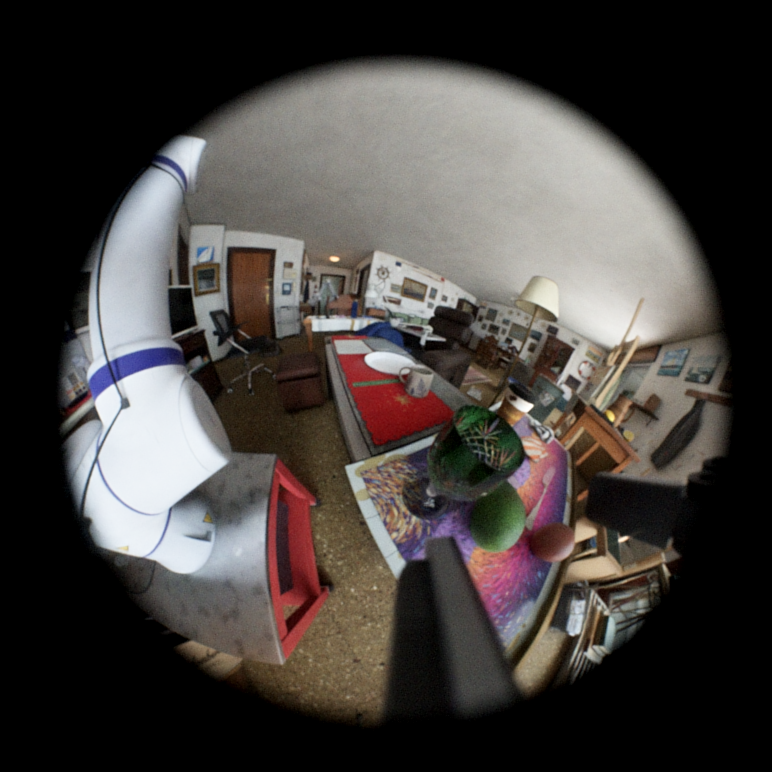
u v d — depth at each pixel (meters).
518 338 3.794
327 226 1.279
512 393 0.256
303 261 2.151
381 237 1.783
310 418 1.035
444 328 1.486
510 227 0.631
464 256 1.860
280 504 0.309
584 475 0.697
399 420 0.396
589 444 0.723
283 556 0.179
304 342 2.566
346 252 2.616
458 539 0.105
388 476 0.172
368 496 0.144
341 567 0.315
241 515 0.121
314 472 0.696
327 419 1.075
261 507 0.160
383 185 0.503
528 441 0.246
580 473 0.761
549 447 0.259
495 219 0.629
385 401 0.456
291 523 0.309
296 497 0.402
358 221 1.229
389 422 0.382
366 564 0.353
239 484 0.169
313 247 2.072
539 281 0.541
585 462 0.730
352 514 0.558
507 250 1.082
